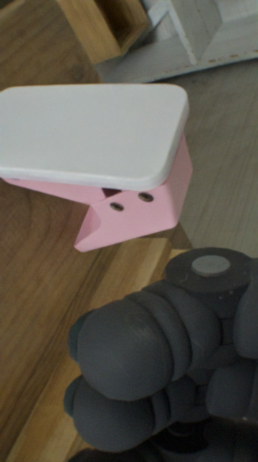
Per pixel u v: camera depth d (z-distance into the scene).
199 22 1.083
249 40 1.028
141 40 1.396
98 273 0.263
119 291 0.249
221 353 0.059
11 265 0.207
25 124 0.175
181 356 0.053
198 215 0.719
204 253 0.066
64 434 0.193
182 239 0.354
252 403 0.065
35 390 0.217
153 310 0.054
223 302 0.056
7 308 0.204
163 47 1.296
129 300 0.058
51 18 0.228
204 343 0.055
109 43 1.154
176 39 1.300
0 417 0.197
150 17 1.312
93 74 0.260
